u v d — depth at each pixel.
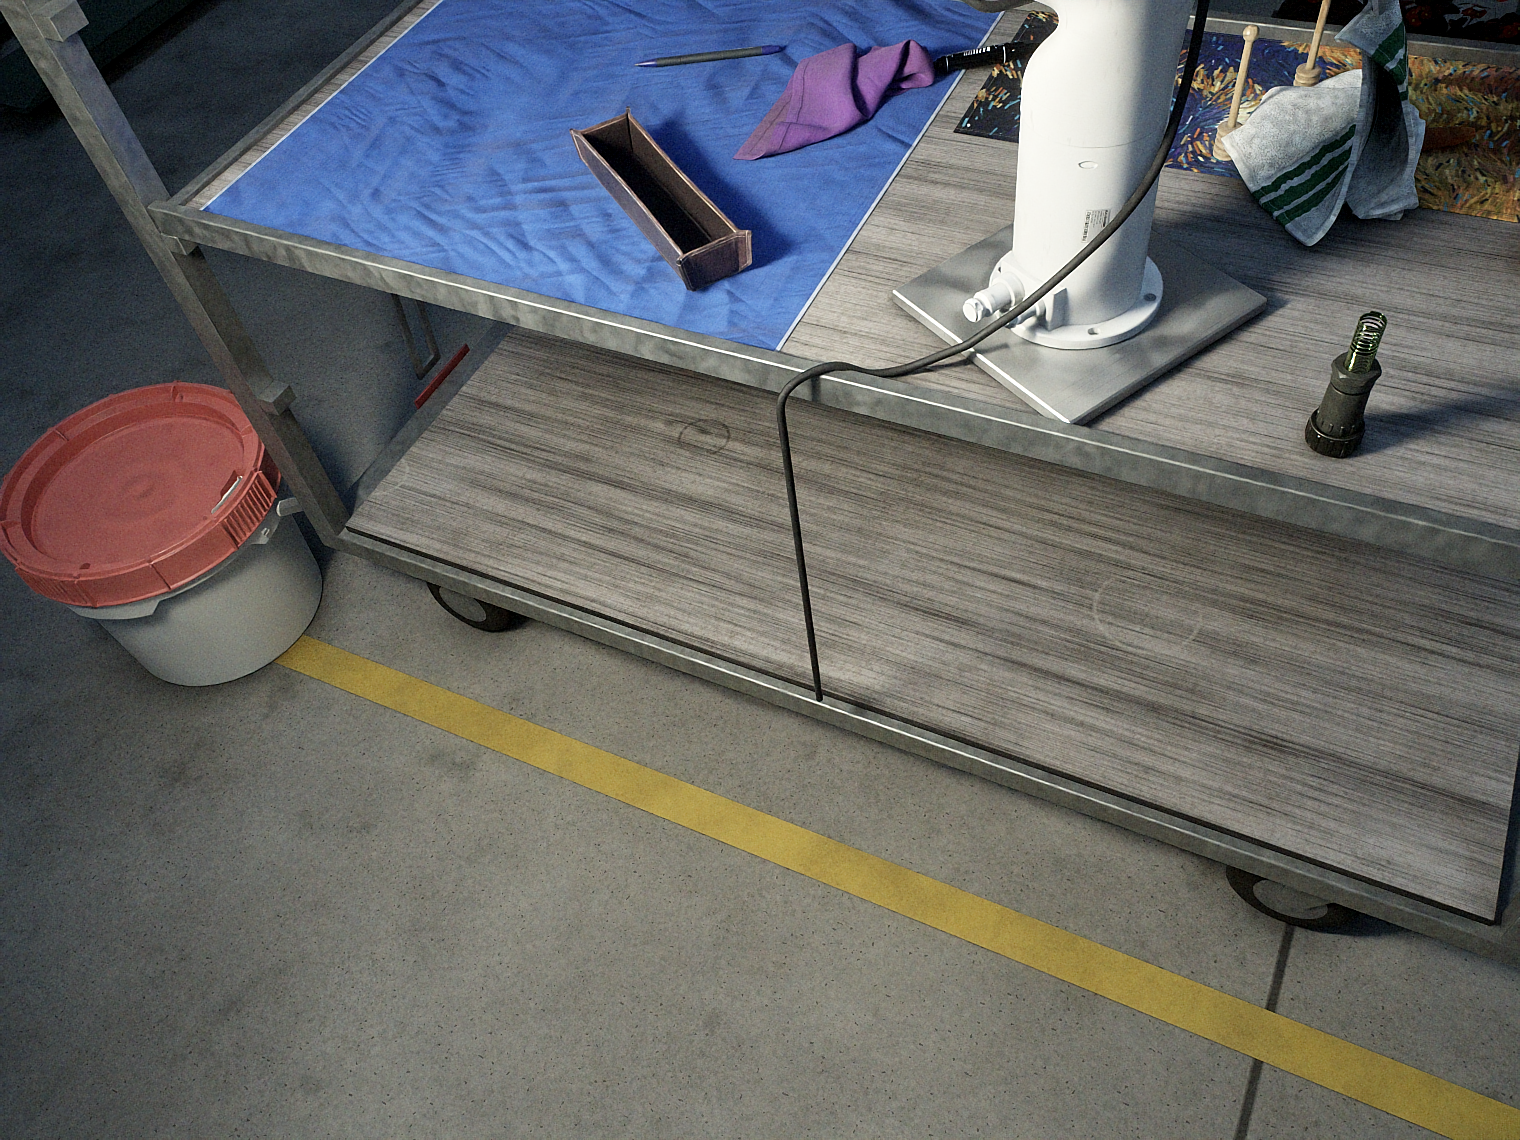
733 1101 1.233
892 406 0.907
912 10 1.249
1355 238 0.966
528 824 1.449
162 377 2.032
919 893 1.344
